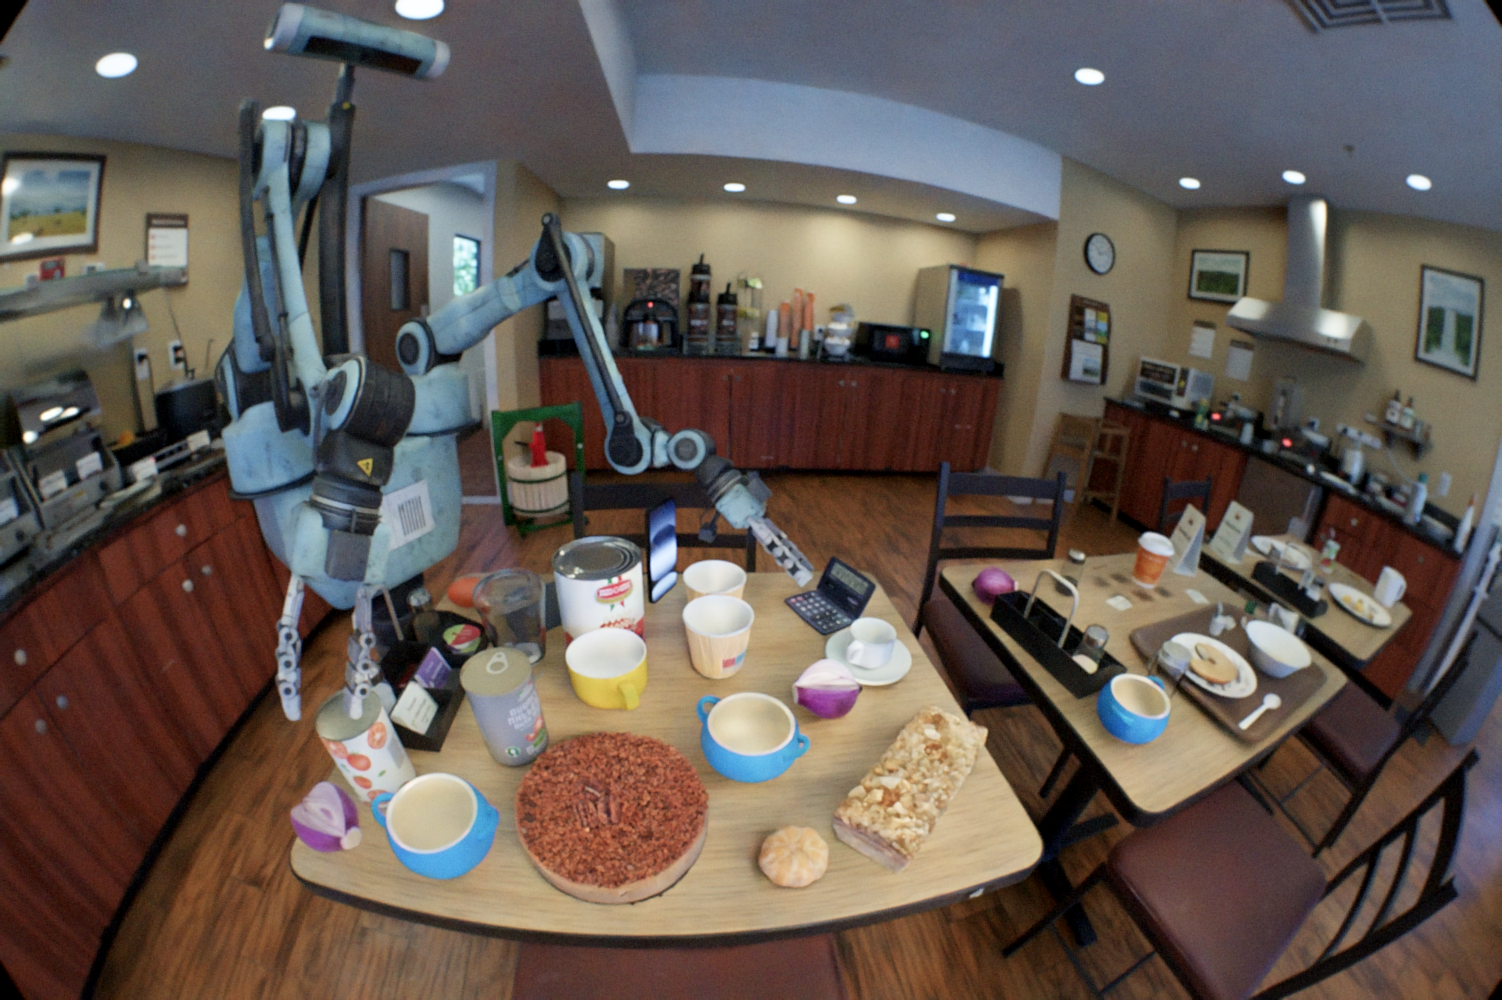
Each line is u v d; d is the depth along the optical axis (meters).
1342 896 0.464
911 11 1.367
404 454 0.746
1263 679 0.544
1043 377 3.129
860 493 3.461
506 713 0.423
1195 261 2.676
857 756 0.504
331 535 0.292
